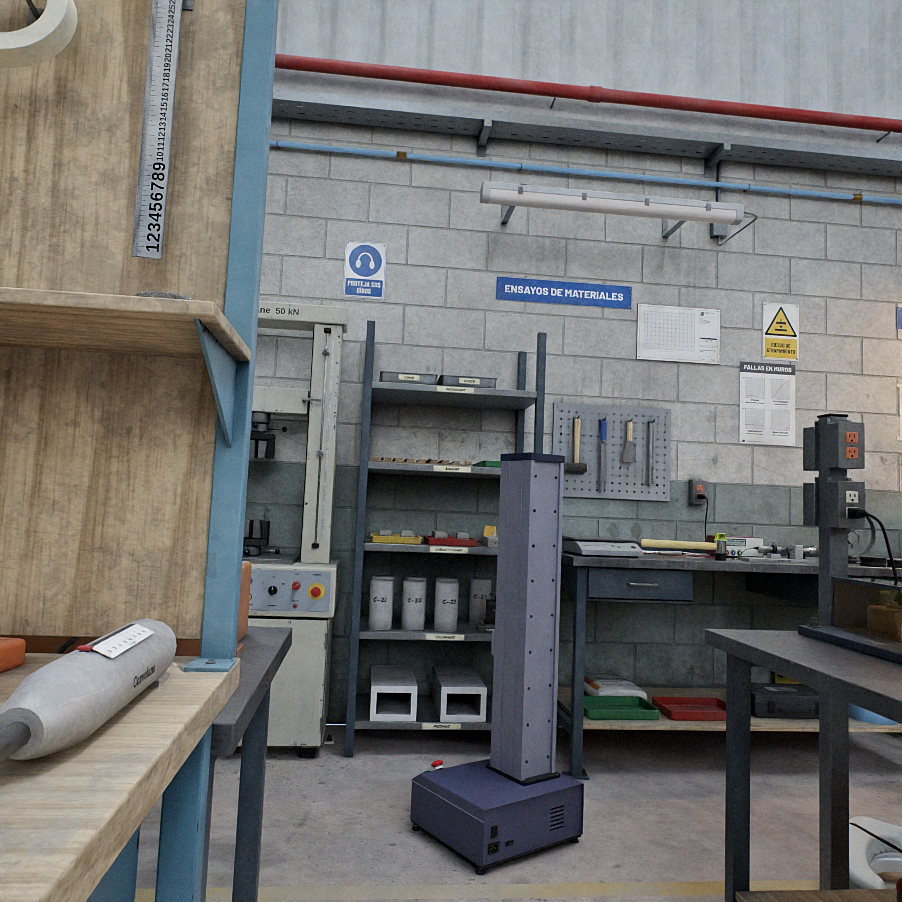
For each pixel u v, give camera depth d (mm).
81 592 707
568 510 3578
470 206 3649
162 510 722
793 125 3882
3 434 711
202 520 725
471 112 3490
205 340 593
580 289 3674
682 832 2374
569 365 3638
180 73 759
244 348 698
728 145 3612
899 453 3798
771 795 2728
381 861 2096
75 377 723
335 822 2340
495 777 2296
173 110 705
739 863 1626
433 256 3607
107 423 723
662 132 3590
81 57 750
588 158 3739
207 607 713
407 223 3606
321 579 2929
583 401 3631
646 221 3746
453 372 3571
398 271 3582
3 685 595
